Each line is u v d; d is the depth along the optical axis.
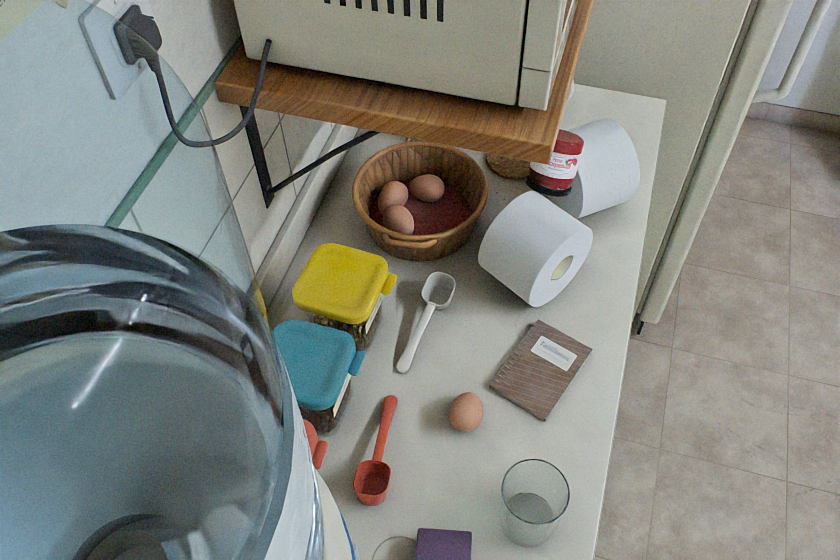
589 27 1.375
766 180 2.415
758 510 1.780
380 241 1.112
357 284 0.969
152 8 0.689
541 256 0.982
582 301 1.081
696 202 1.626
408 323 1.064
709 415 1.929
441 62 0.741
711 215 2.331
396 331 1.057
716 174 1.552
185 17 0.744
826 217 2.318
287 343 0.918
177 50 0.744
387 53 0.752
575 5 0.819
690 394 1.966
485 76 0.739
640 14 1.325
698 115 1.453
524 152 0.761
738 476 1.831
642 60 1.396
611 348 1.033
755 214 2.330
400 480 0.927
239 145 0.909
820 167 2.445
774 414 1.927
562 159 1.026
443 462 0.940
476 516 0.899
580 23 0.862
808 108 2.507
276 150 1.018
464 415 0.932
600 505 0.904
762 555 1.717
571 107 1.328
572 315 1.067
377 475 0.925
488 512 0.901
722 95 1.417
